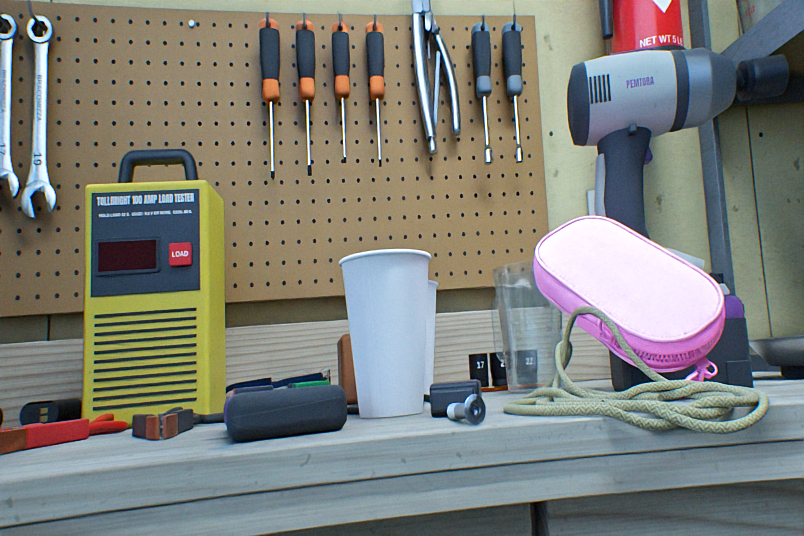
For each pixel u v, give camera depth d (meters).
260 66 0.968
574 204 1.047
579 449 0.380
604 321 0.498
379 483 0.361
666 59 0.615
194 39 0.958
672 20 0.956
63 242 0.895
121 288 0.730
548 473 0.377
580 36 1.085
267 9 1.006
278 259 0.937
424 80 0.979
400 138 0.989
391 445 0.363
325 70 0.983
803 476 0.401
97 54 0.933
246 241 0.933
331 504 0.356
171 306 0.733
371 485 0.360
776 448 0.401
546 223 1.010
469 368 0.869
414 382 0.523
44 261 0.888
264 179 0.948
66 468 0.356
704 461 0.393
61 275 0.889
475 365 0.859
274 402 0.408
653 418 0.389
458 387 0.474
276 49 0.939
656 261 0.539
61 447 0.527
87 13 0.938
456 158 0.999
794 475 0.401
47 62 0.909
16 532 0.331
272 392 0.412
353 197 0.966
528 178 1.014
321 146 0.968
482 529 0.414
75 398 0.833
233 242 0.930
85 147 0.915
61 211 0.899
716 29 1.126
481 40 0.992
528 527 0.419
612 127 0.621
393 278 0.516
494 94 1.023
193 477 0.345
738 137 1.107
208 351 0.733
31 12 0.885
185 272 0.738
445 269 0.975
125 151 0.922
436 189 0.988
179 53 0.951
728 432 0.376
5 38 0.900
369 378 0.518
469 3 1.061
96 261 0.730
